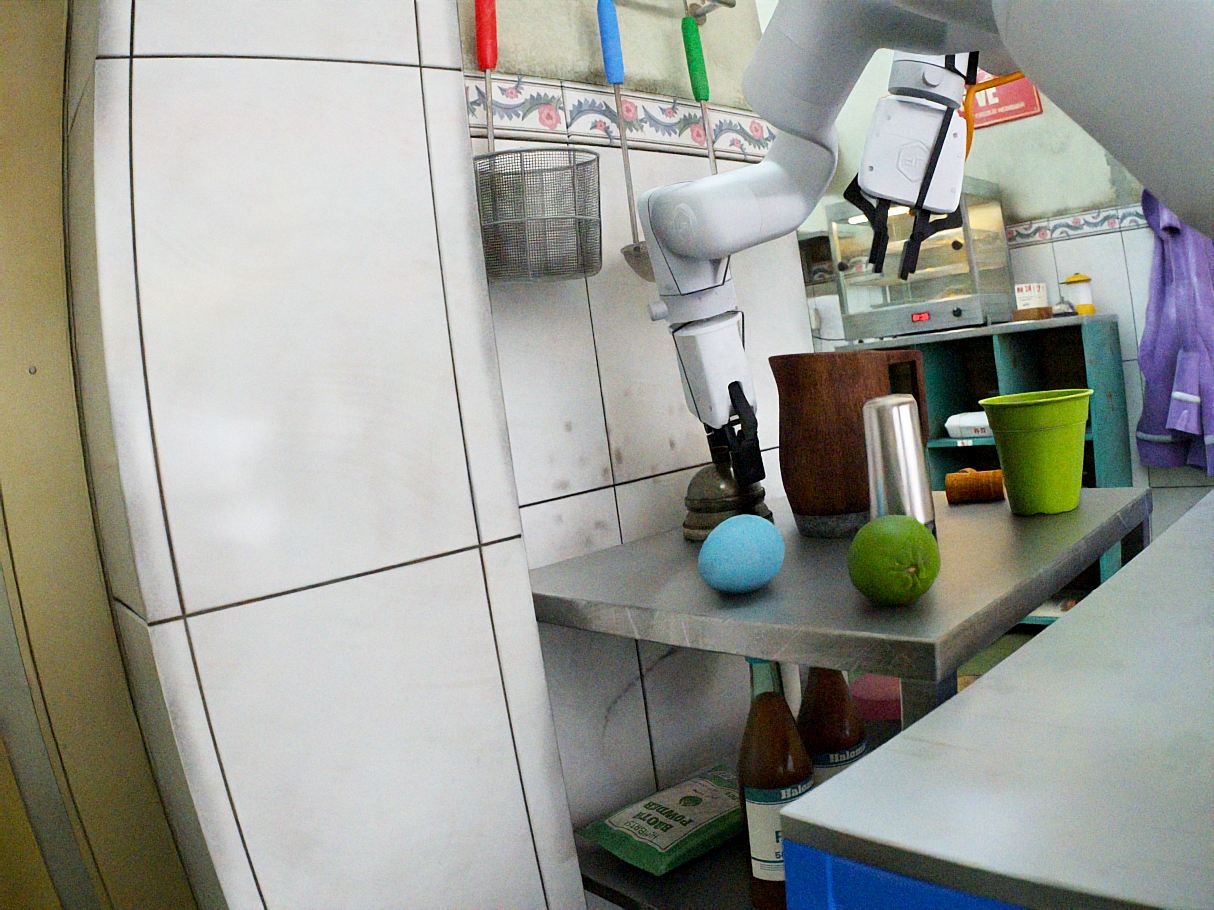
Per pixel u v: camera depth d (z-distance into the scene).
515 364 0.957
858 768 0.414
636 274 1.076
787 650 0.592
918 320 2.703
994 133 2.692
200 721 0.560
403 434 0.680
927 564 0.561
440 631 0.695
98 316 0.539
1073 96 0.325
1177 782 0.318
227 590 0.581
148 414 0.551
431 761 0.681
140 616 0.578
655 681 1.071
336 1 0.641
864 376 0.837
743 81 0.690
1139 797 0.316
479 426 0.726
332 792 0.623
